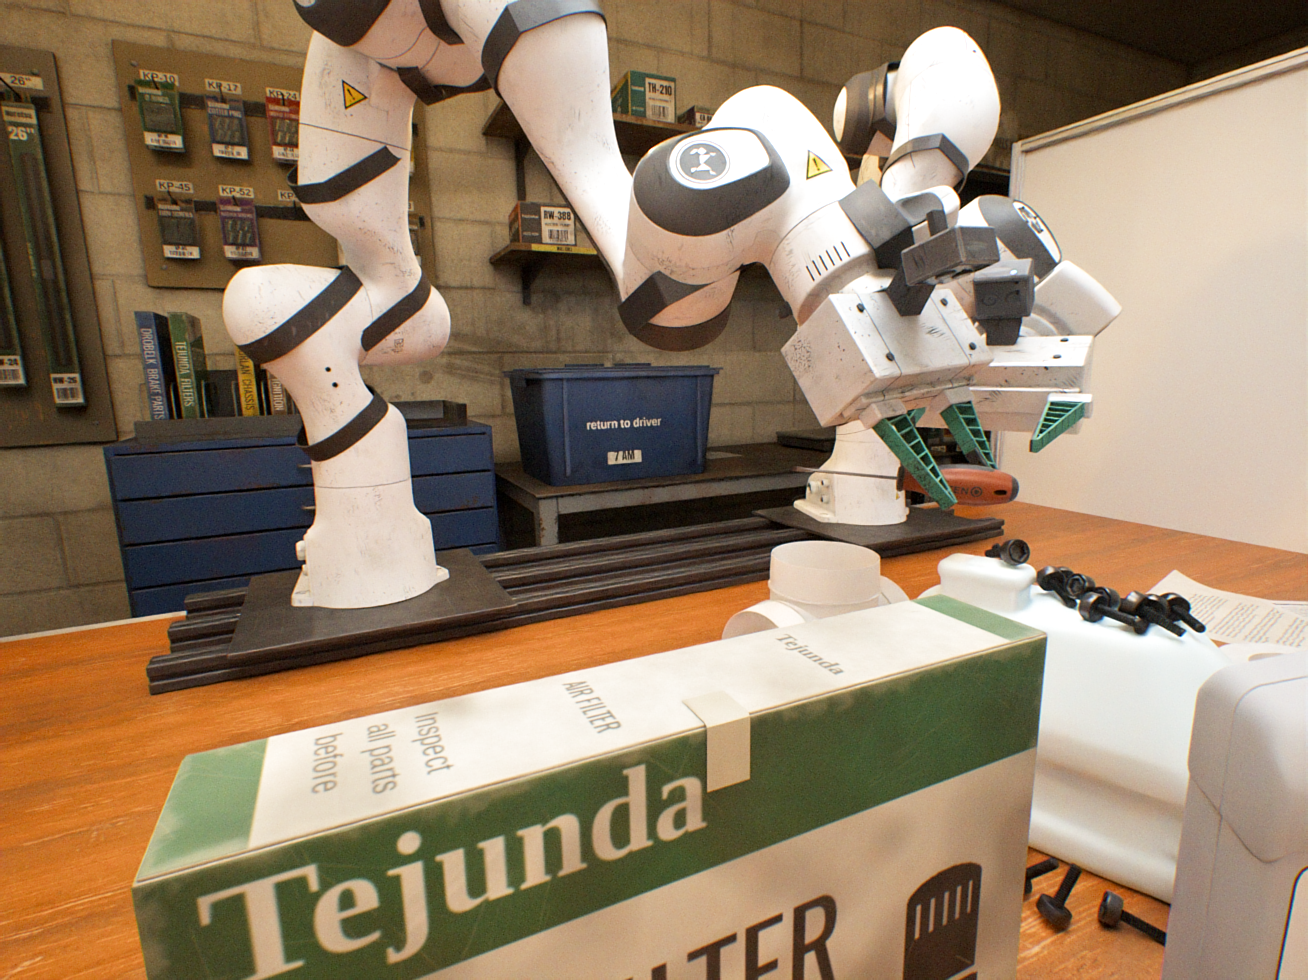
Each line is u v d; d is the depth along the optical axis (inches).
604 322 93.94
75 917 15.49
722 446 104.15
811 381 18.23
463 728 8.06
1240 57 134.28
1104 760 15.38
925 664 9.58
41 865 17.16
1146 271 49.00
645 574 36.41
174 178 69.81
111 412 70.62
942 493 17.15
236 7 70.36
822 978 9.66
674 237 18.34
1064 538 47.09
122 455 59.85
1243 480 45.09
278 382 63.88
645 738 7.77
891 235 17.80
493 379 88.39
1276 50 129.32
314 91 26.41
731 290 21.49
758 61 97.95
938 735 9.89
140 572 59.20
